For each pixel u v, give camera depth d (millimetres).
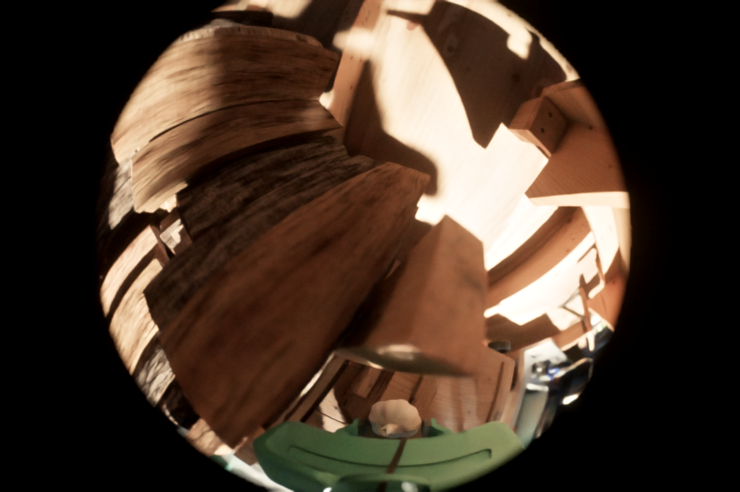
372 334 75
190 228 85
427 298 51
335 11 115
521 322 360
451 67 155
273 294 73
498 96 144
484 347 206
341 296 77
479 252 80
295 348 55
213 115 100
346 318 69
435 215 368
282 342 57
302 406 193
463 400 133
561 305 216
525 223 240
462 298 55
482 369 174
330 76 192
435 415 117
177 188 93
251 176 130
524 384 184
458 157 264
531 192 131
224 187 110
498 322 428
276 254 91
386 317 75
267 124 145
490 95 152
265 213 117
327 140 228
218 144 100
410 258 117
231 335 51
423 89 214
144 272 87
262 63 93
